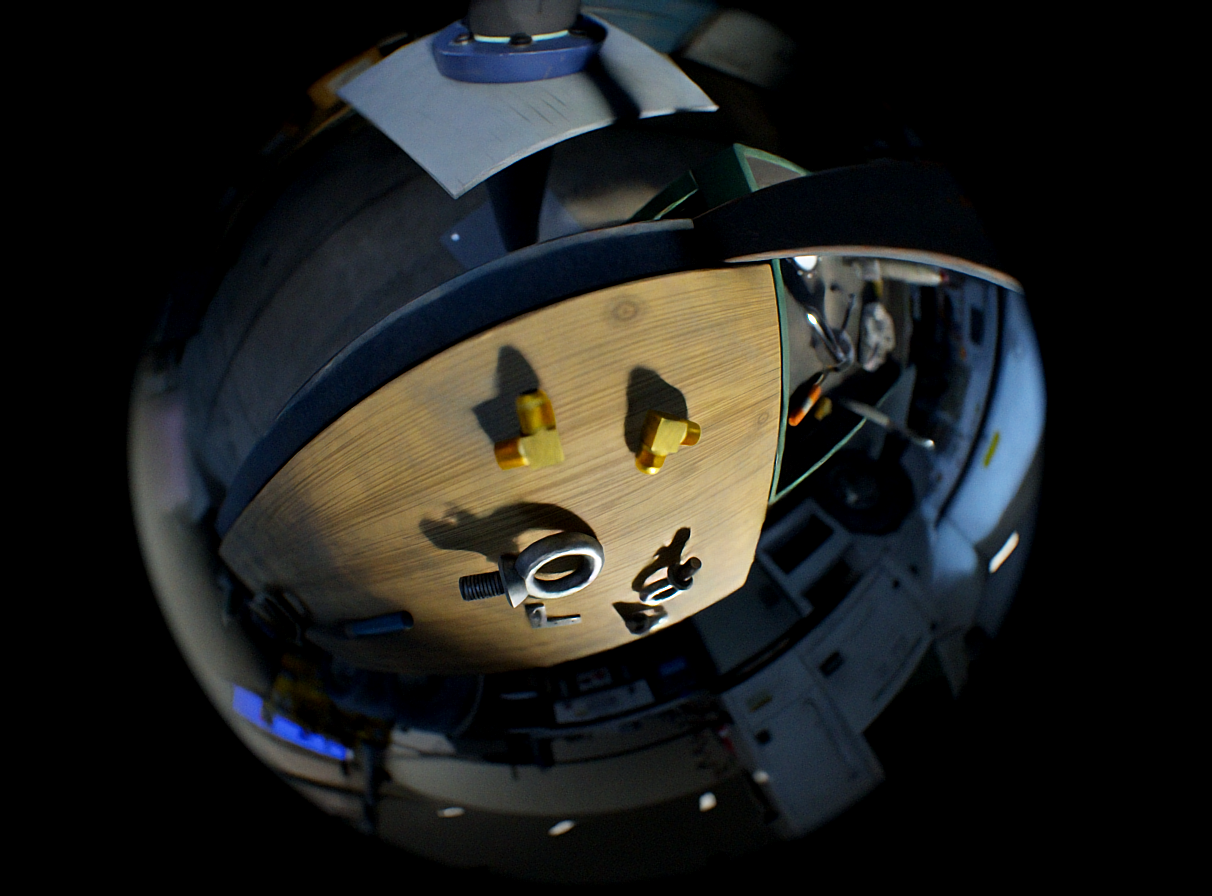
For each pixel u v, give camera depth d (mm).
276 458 115
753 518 252
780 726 428
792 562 1265
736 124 490
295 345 597
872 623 564
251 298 344
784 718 459
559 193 675
